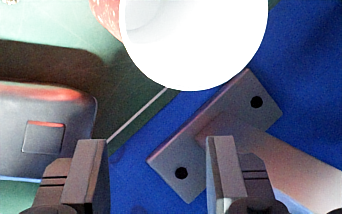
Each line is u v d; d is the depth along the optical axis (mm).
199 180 482
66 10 408
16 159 388
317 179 364
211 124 468
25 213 131
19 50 401
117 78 435
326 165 368
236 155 161
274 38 489
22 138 386
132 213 472
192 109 472
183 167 472
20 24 397
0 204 421
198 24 394
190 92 468
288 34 494
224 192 143
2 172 387
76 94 399
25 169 392
